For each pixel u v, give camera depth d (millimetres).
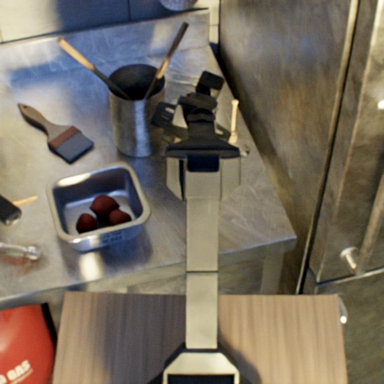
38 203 1368
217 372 928
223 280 1365
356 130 1025
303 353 1124
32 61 1597
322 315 1172
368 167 1098
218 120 1527
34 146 1473
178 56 1677
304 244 1343
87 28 1590
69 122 1522
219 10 1665
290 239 1316
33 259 1277
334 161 1120
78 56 1253
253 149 1468
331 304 1187
